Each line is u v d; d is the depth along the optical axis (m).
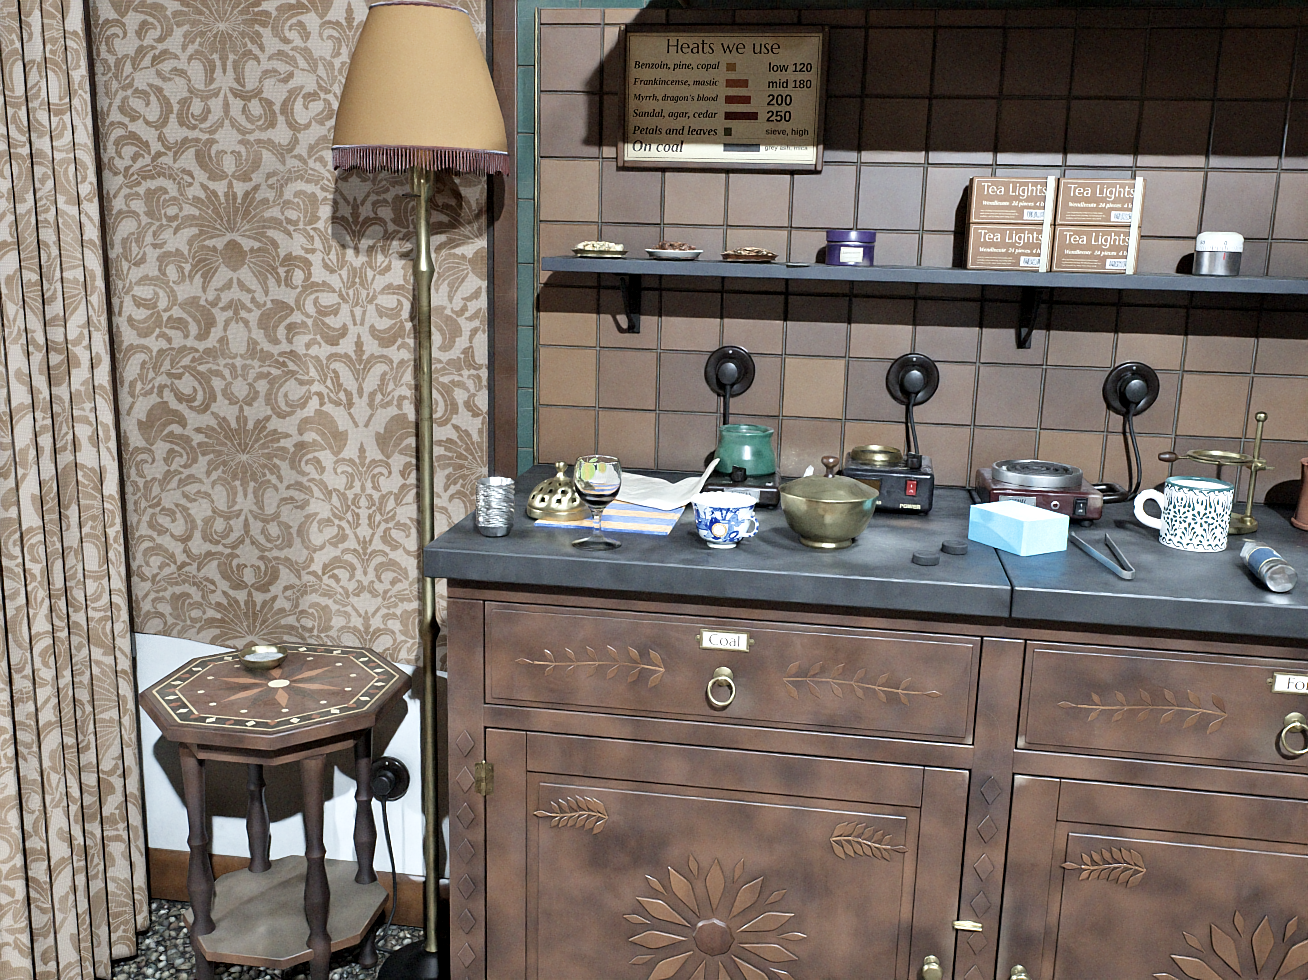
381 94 1.731
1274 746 1.454
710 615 1.529
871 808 1.556
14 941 1.827
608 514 1.717
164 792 2.341
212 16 2.013
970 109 1.846
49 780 1.896
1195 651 1.449
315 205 2.051
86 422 1.927
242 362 2.130
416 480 2.129
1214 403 1.880
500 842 1.640
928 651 1.494
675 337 1.986
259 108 2.030
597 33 1.904
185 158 2.071
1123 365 1.877
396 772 2.231
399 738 2.242
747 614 1.521
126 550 2.230
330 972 2.163
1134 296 1.866
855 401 1.963
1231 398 1.875
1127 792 1.496
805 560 1.522
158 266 2.117
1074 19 1.800
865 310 1.931
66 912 1.949
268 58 2.011
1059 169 1.848
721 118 1.894
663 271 1.822
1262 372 1.862
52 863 1.923
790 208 1.919
